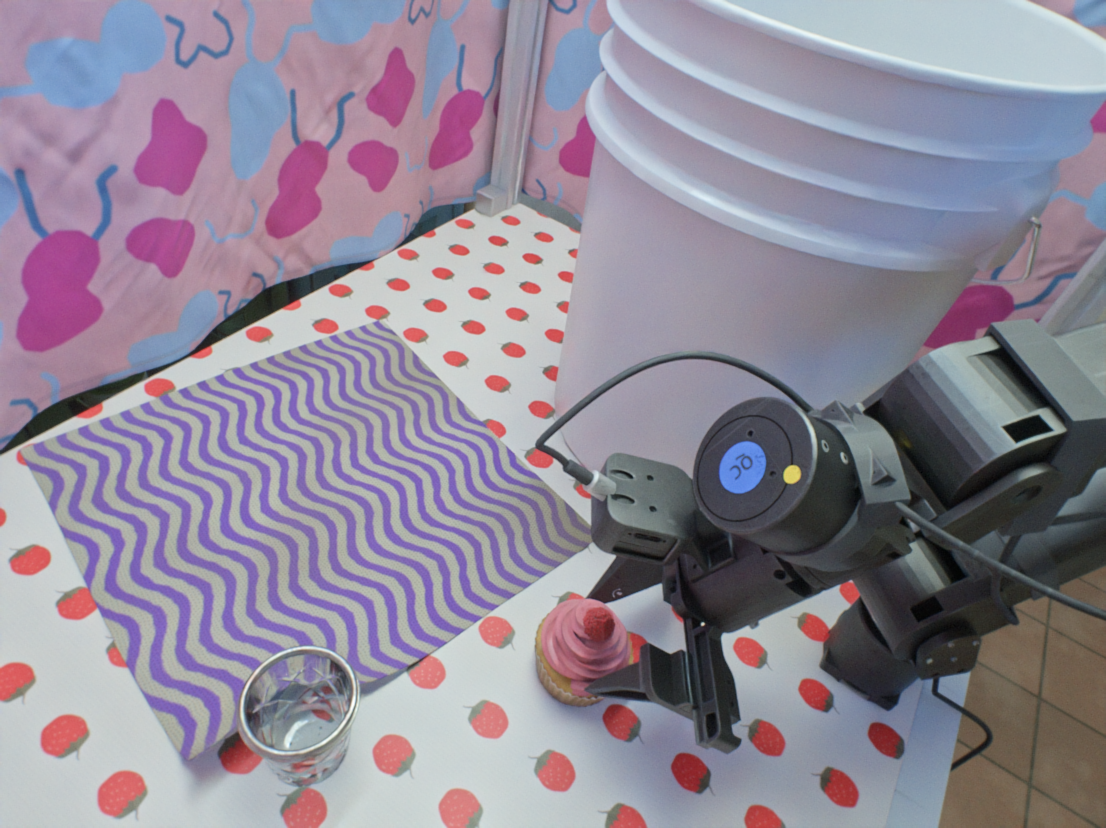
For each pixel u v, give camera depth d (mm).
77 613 447
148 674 427
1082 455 290
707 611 375
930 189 359
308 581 488
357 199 718
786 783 445
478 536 538
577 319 551
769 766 451
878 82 324
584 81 817
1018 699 1396
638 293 465
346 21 603
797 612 538
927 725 493
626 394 520
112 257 529
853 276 397
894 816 445
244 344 647
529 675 468
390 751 420
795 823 429
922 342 483
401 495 553
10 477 509
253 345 648
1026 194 370
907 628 407
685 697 357
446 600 495
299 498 535
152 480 525
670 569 389
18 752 388
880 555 330
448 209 1286
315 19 589
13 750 388
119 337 570
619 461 357
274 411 593
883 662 464
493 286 777
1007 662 1454
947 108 328
